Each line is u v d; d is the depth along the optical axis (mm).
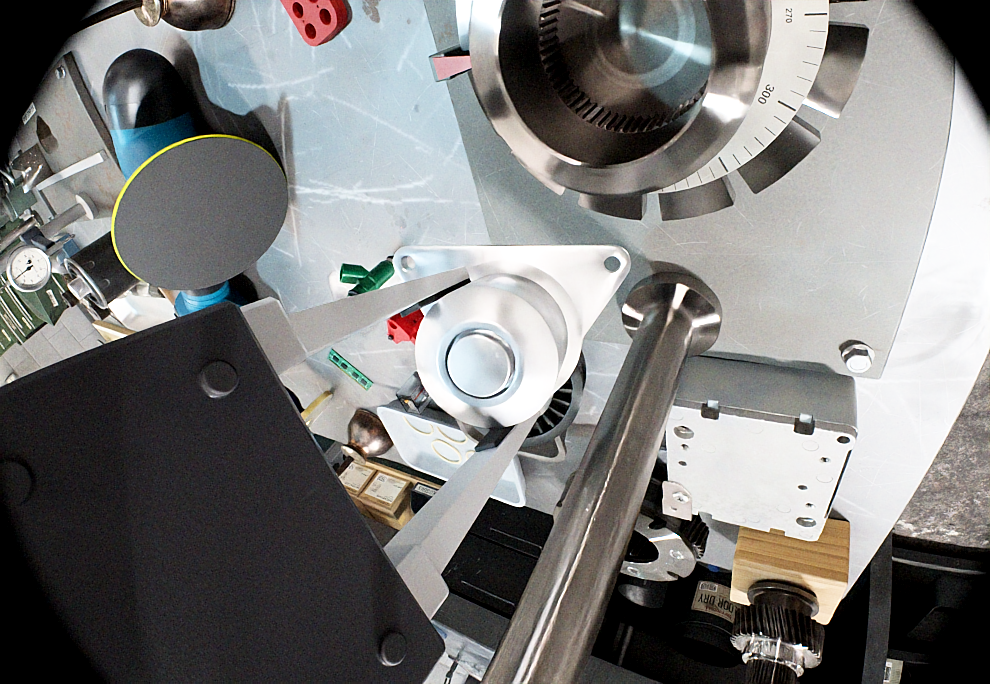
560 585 166
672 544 401
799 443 268
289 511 78
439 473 627
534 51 165
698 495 347
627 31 165
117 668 50
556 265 170
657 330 259
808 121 191
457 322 147
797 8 136
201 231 369
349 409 682
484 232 342
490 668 154
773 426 270
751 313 268
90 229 739
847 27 132
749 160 176
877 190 195
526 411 154
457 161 312
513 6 139
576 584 166
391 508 2679
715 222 243
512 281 160
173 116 371
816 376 282
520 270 173
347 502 87
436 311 152
